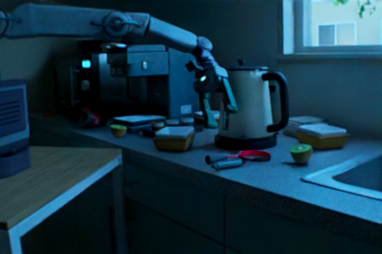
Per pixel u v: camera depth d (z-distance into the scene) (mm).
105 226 1408
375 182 933
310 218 657
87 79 1643
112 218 1353
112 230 1282
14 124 883
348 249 646
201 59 1021
